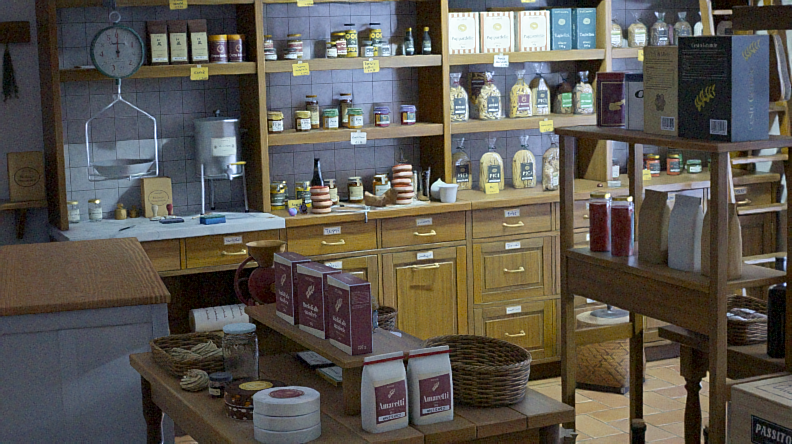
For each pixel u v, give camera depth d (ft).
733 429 11.422
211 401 10.676
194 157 19.319
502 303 20.093
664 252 12.552
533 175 20.972
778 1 21.926
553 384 20.391
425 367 9.865
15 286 13.760
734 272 11.688
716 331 11.441
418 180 20.922
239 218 18.445
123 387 13.172
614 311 19.970
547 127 20.835
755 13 13.804
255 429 9.629
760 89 11.420
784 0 21.792
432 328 19.637
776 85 13.922
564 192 13.498
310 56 19.910
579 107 21.228
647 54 12.425
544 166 21.170
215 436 9.956
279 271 11.540
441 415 9.929
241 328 11.036
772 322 12.759
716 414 11.540
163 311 13.166
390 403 9.730
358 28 20.190
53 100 17.501
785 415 10.793
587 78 21.670
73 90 18.460
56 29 17.412
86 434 13.130
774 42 13.929
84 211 18.720
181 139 19.205
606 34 21.072
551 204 20.266
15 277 14.288
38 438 13.005
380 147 20.575
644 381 20.320
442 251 19.551
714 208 11.326
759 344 13.357
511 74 21.422
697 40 11.612
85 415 13.104
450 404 9.956
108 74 17.364
